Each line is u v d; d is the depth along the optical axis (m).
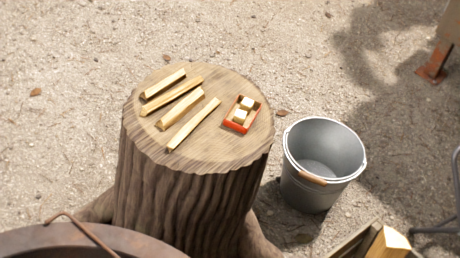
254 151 1.926
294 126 2.382
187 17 2.964
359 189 2.531
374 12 3.198
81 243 1.694
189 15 2.974
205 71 2.090
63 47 2.732
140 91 1.996
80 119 2.520
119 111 2.575
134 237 1.729
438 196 2.572
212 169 1.862
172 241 2.057
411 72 2.980
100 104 2.581
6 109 2.493
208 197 1.925
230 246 2.191
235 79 2.089
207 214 1.985
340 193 2.382
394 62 3.002
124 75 2.693
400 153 2.675
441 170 2.655
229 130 1.959
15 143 2.407
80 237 1.704
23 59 2.658
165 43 2.842
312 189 2.309
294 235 2.359
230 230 2.114
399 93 2.885
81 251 1.705
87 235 1.711
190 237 2.046
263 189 2.459
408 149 2.695
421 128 2.773
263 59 2.872
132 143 1.890
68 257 1.718
